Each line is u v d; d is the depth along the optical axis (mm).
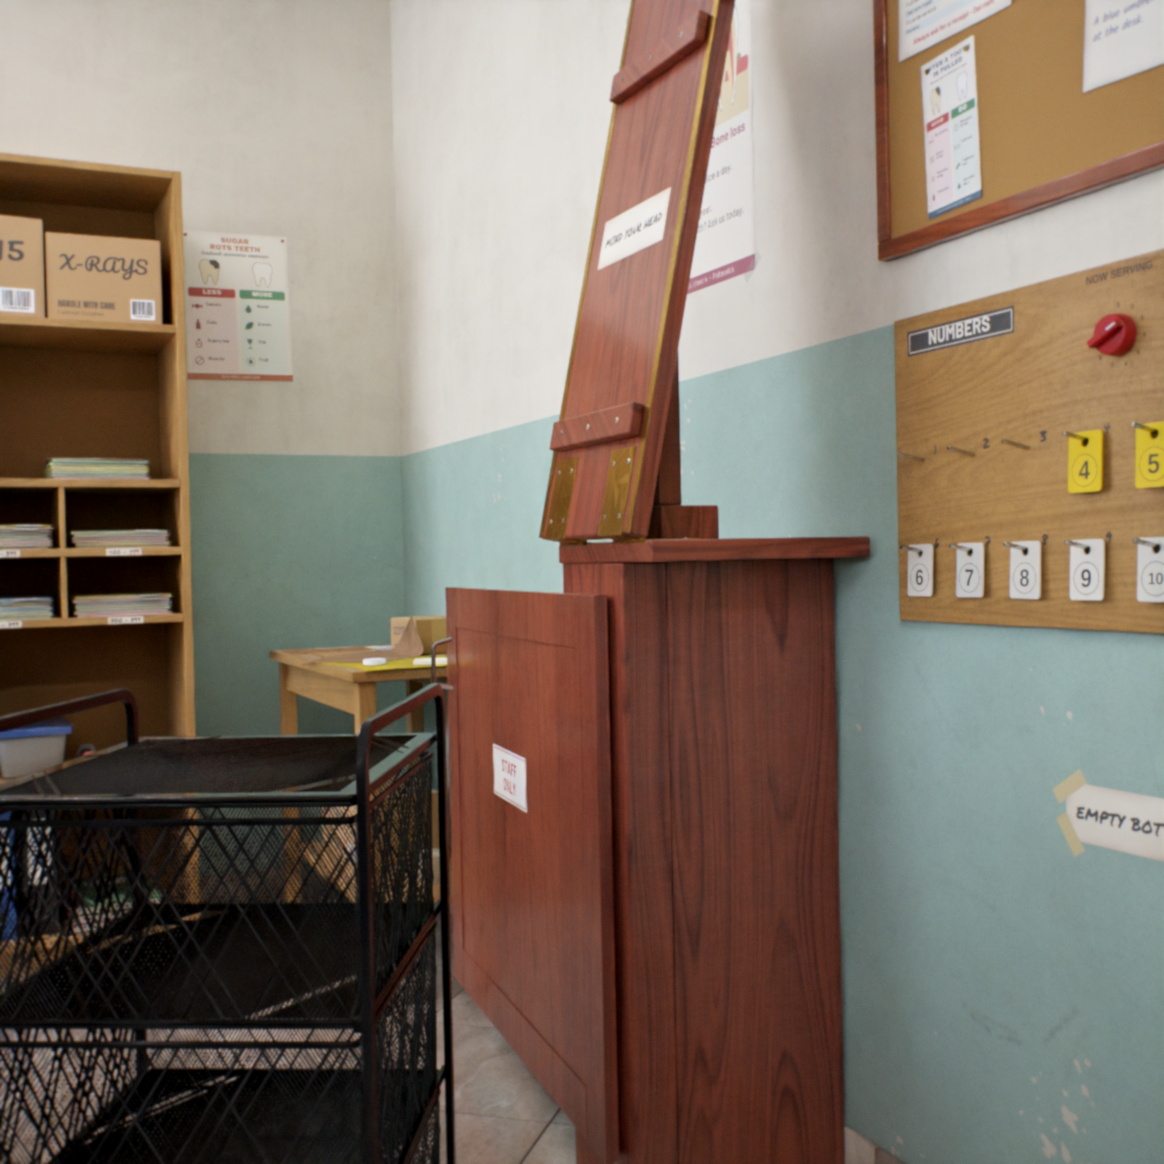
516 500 3076
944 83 1691
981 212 1629
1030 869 1606
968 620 1672
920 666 1782
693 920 1826
